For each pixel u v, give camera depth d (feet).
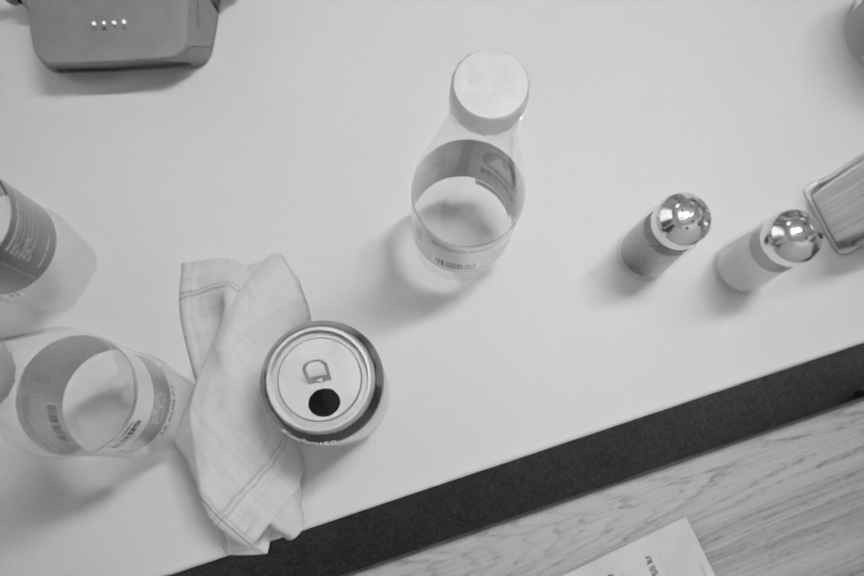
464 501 3.953
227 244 1.734
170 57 1.698
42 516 1.605
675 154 1.804
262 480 1.477
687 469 2.560
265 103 1.806
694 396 1.691
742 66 1.855
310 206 1.757
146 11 1.699
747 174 1.798
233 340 1.490
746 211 1.779
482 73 1.034
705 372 1.700
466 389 1.680
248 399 1.478
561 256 1.747
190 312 1.692
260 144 1.785
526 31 1.860
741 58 1.859
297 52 1.834
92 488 1.619
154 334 1.688
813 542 2.522
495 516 3.941
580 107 1.823
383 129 1.799
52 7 1.692
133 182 1.758
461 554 2.488
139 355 1.407
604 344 1.708
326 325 1.347
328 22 1.852
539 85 1.832
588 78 1.838
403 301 1.717
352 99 1.813
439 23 1.859
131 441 1.357
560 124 1.813
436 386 1.680
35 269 1.477
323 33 1.846
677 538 2.510
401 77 1.827
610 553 2.495
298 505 1.536
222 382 1.469
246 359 1.486
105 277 1.712
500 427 1.665
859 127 1.829
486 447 1.656
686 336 1.716
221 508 1.455
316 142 1.789
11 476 1.620
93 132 1.781
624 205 1.775
